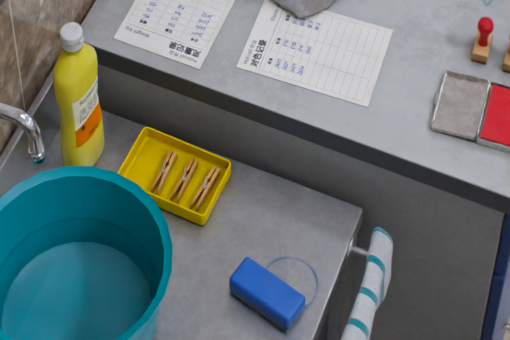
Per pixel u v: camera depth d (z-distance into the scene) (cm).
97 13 209.3
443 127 195.1
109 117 207.3
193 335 183.7
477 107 197.1
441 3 210.9
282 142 202.1
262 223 195.2
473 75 201.7
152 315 173.9
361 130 195.1
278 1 209.6
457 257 201.5
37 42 195.9
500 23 208.3
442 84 199.8
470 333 211.2
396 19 208.7
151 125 212.5
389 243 194.5
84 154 197.7
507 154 192.5
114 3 210.7
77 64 187.7
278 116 197.3
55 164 201.7
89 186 184.8
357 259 211.6
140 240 184.8
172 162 200.4
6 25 184.8
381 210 202.1
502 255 197.6
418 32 207.0
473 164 191.3
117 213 185.7
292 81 200.7
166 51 204.3
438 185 192.2
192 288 188.3
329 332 213.1
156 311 176.4
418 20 208.6
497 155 192.3
